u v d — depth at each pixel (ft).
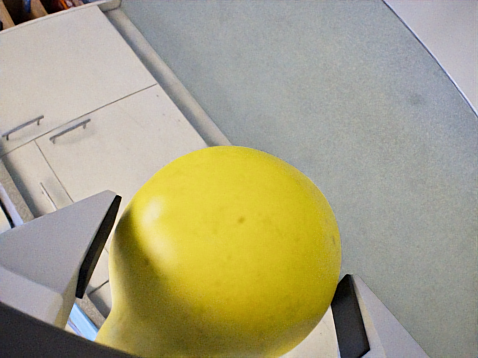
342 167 4.301
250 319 0.302
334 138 4.189
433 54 0.927
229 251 0.302
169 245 0.308
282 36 3.981
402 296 4.547
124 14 5.544
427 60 3.064
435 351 4.547
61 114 4.095
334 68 3.766
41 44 4.344
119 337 0.299
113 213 0.329
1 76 3.880
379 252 4.495
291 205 0.337
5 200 3.588
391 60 3.308
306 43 3.833
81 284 0.271
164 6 4.911
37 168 3.690
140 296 0.310
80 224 0.286
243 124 5.027
